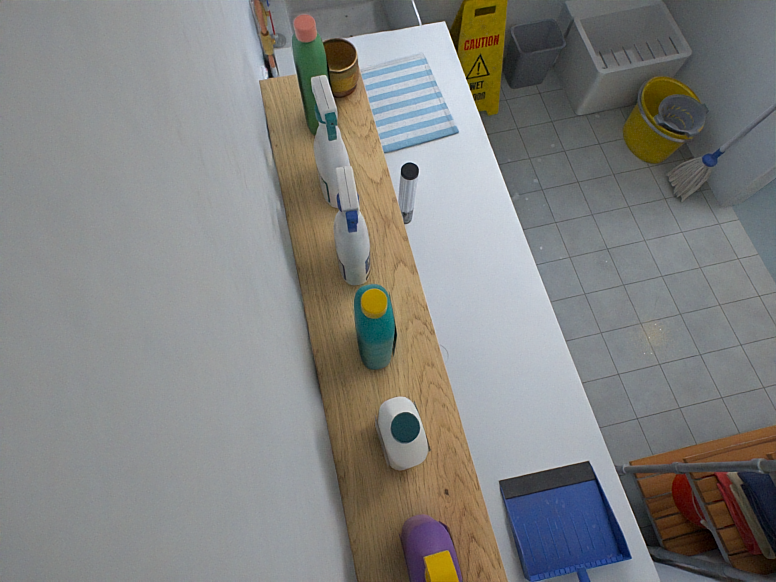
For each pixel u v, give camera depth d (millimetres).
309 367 777
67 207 130
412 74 1750
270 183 815
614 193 2684
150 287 175
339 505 779
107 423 126
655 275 2519
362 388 863
